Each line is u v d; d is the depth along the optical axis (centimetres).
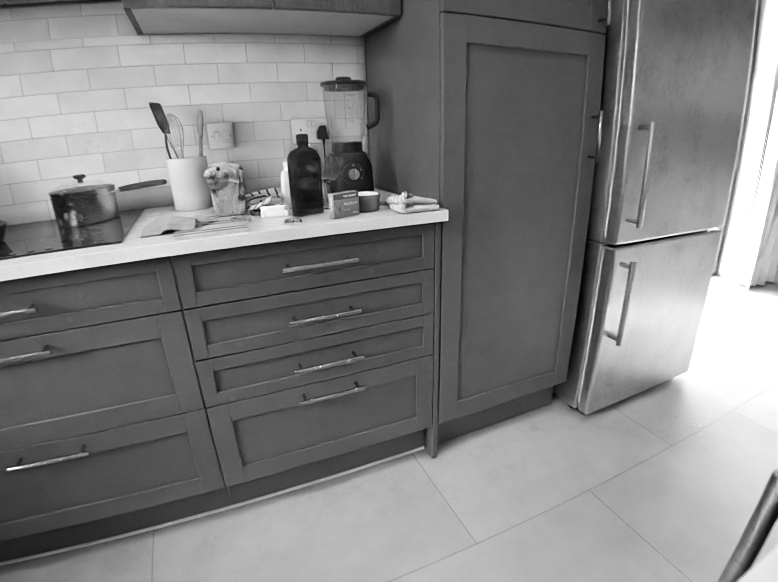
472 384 152.8
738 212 307.9
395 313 129.0
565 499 135.2
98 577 109.4
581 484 140.8
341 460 147.4
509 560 115.8
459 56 110.9
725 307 272.5
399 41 129.4
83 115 125.9
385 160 155.3
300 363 121.1
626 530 121.9
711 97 141.3
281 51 143.5
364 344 129.0
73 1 114.2
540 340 159.9
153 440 111.8
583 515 128.7
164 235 101.5
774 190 278.7
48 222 124.0
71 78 121.2
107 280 95.1
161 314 102.0
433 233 125.3
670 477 140.1
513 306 148.6
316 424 131.5
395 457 156.9
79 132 127.0
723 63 138.7
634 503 131.3
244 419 121.0
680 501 130.0
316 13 117.7
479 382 153.9
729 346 223.2
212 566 115.2
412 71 125.5
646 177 131.3
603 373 164.5
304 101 152.2
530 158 131.6
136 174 137.9
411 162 136.7
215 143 144.2
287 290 113.1
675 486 136.1
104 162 132.8
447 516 131.5
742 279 306.4
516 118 124.9
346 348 127.0
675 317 174.1
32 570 109.1
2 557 109.0
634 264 141.8
